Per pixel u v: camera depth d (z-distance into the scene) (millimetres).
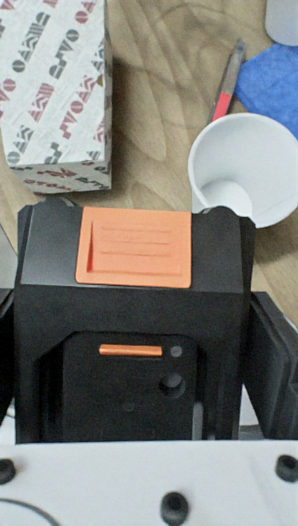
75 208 104
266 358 103
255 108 376
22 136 276
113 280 96
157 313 97
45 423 107
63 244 99
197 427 118
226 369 99
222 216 105
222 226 104
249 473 55
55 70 279
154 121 372
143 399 103
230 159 323
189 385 103
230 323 98
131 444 59
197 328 98
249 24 400
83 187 341
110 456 57
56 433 116
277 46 391
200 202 275
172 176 362
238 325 98
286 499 50
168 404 104
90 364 101
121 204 354
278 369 94
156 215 104
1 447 58
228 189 352
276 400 96
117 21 392
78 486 51
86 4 282
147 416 104
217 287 97
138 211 104
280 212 271
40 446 58
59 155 278
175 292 96
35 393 101
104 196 354
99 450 58
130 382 102
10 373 111
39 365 104
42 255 98
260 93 380
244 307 98
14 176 353
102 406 103
